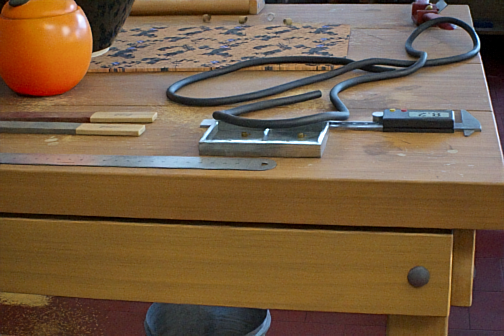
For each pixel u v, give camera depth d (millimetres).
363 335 2147
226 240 721
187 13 1348
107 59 1074
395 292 709
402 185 678
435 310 709
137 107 890
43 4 905
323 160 725
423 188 675
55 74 915
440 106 854
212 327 1521
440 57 1039
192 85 960
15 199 742
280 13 1331
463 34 1154
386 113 795
